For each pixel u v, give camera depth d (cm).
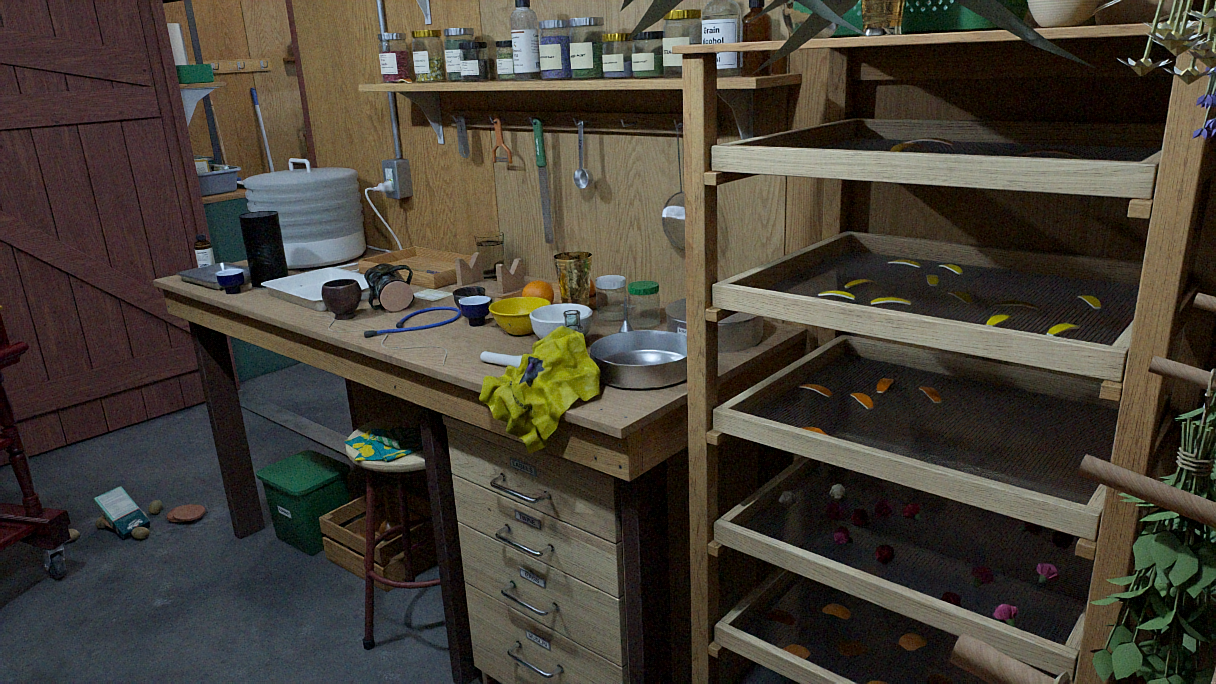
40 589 256.6
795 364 159.6
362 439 214.1
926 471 119.3
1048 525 110.2
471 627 201.0
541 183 216.9
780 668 147.9
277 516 272.4
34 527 250.7
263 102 505.2
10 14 311.7
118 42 338.8
